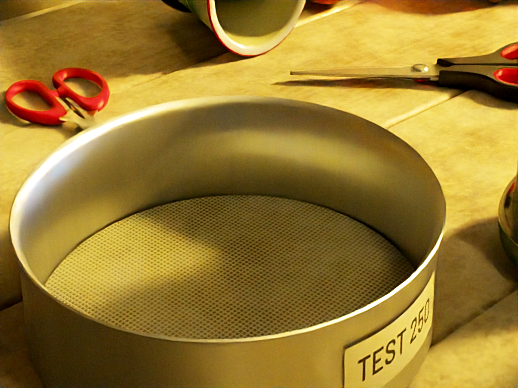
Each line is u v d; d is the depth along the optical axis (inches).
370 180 22.85
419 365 19.30
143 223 23.48
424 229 21.08
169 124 23.55
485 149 26.43
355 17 33.74
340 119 23.01
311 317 20.58
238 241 22.83
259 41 31.40
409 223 21.89
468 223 23.62
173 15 34.13
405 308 18.19
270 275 21.76
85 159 22.47
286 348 16.90
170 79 30.12
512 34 32.42
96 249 22.66
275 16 31.92
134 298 21.18
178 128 23.65
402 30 32.80
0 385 19.33
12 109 28.23
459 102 28.62
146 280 21.68
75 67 30.92
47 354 18.59
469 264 22.24
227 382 16.98
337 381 17.53
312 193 24.00
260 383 17.04
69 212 22.35
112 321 20.57
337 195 23.65
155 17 34.02
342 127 22.99
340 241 22.76
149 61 31.18
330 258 22.24
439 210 19.80
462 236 23.19
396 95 29.03
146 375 17.15
